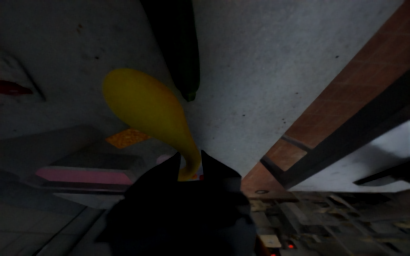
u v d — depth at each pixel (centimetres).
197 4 8.3
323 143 20.4
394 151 16.0
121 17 8.8
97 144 20.9
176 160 10.2
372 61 71.7
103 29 9.4
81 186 24.8
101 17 8.9
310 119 106.3
